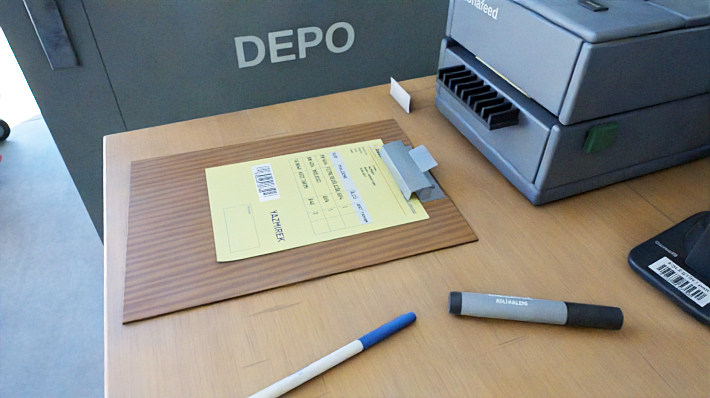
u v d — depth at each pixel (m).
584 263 0.454
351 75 1.001
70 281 1.572
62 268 1.613
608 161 0.502
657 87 0.457
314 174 0.547
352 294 0.425
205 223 0.486
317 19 0.901
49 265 1.622
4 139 2.160
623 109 0.458
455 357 0.380
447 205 0.510
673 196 0.528
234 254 0.454
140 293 0.420
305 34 0.910
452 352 0.383
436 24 1.002
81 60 0.796
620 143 0.490
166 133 0.613
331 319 0.405
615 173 0.522
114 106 0.861
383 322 0.403
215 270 0.440
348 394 0.356
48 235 1.728
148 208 0.503
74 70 0.801
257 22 0.864
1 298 1.519
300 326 0.400
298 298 0.421
